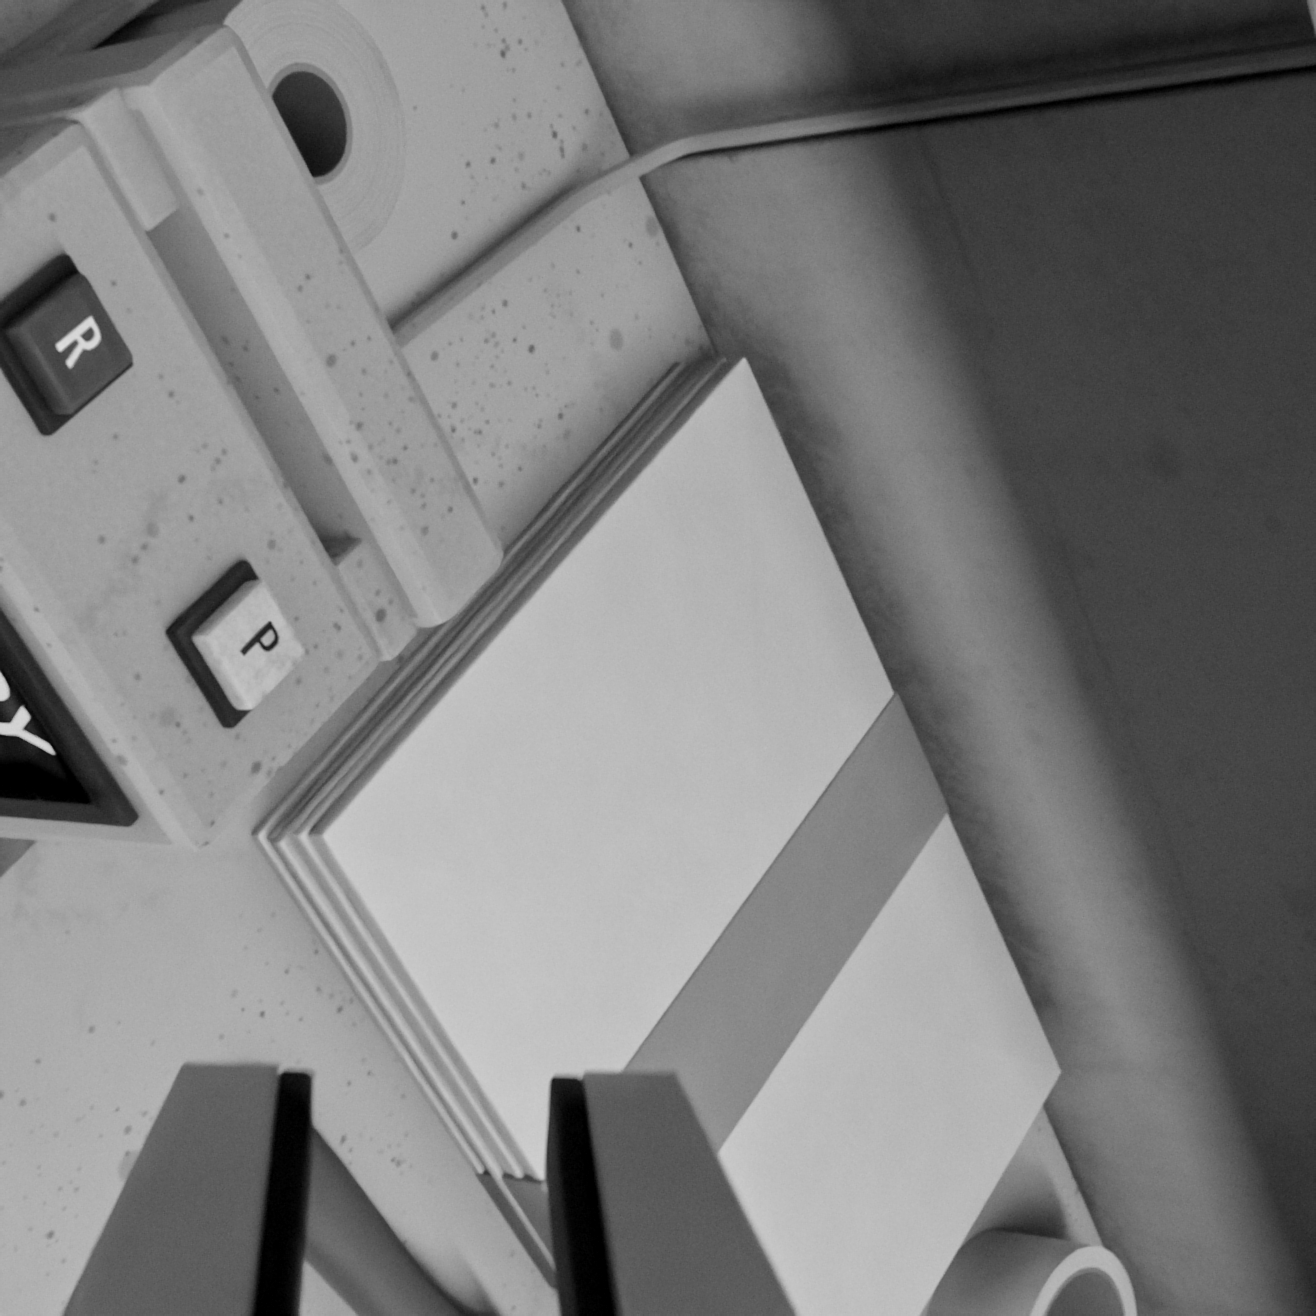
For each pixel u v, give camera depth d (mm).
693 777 841
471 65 775
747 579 857
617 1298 125
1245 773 898
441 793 747
